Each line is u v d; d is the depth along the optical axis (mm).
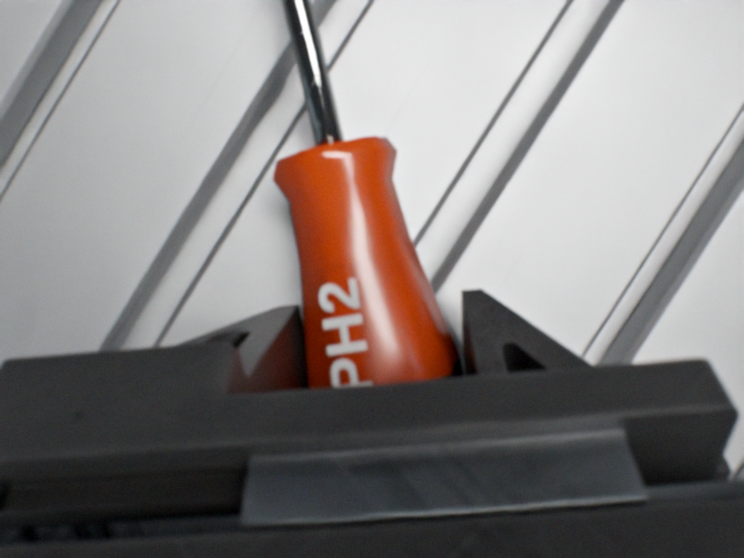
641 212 139
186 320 138
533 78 148
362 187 111
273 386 97
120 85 134
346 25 146
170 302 149
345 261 110
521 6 135
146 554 57
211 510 74
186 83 134
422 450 66
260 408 70
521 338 109
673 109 138
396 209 118
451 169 137
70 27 139
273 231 137
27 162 134
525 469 63
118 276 137
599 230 139
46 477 70
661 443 67
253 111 136
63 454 67
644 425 65
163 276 147
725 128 138
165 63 134
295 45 115
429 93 136
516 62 136
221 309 138
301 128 136
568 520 56
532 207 138
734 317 141
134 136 135
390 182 118
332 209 110
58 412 72
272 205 136
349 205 111
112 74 134
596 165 138
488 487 62
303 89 116
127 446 67
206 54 134
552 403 66
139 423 70
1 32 133
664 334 141
